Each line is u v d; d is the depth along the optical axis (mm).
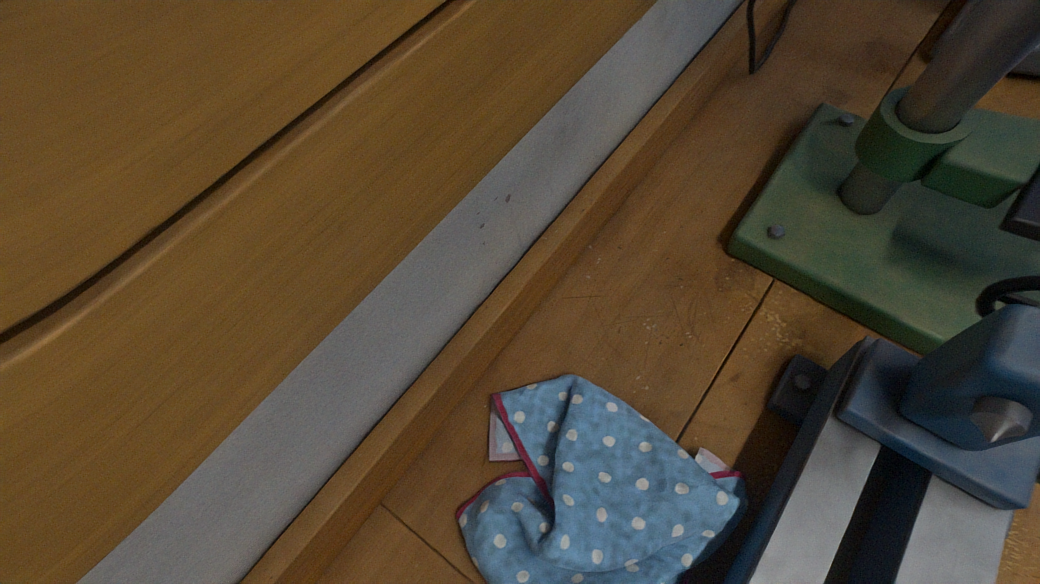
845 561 379
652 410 433
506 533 371
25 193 126
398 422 371
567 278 494
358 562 385
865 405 349
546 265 438
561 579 365
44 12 115
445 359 392
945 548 324
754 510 396
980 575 319
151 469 197
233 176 170
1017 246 466
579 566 348
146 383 176
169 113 140
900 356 364
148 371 174
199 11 134
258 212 178
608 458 392
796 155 521
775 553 324
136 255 157
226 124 154
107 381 164
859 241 472
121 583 249
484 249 378
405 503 404
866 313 451
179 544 266
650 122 501
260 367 218
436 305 361
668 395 439
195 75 140
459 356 393
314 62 167
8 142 120
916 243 470
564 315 476
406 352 360
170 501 245
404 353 359
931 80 388
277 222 187
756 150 563
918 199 493
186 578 286
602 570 354
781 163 519
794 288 484
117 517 196
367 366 328
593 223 485
